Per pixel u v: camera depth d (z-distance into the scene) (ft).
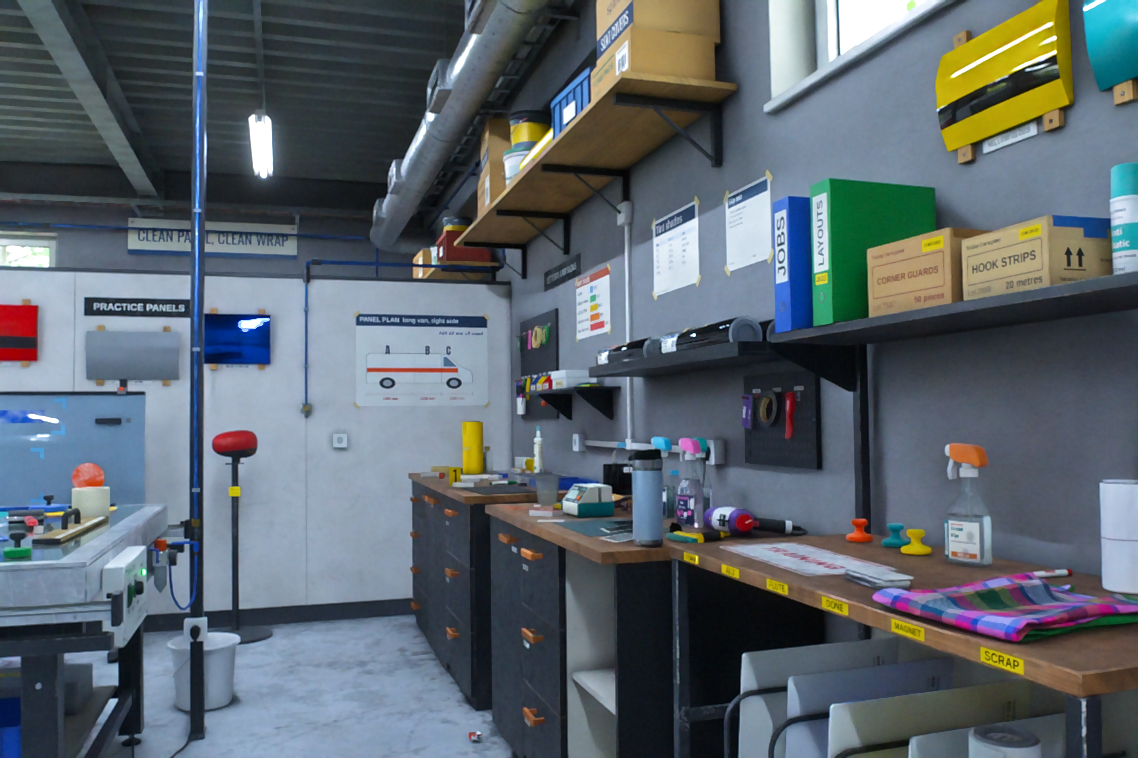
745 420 9.507
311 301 18.617
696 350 9.166
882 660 6.877
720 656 7.978
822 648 6.709
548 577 9.429
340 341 18.760
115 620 6.831
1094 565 5.560
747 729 6.557
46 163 28.646
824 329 6.648
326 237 30.862
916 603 4.378
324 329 18.672
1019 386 6.151
